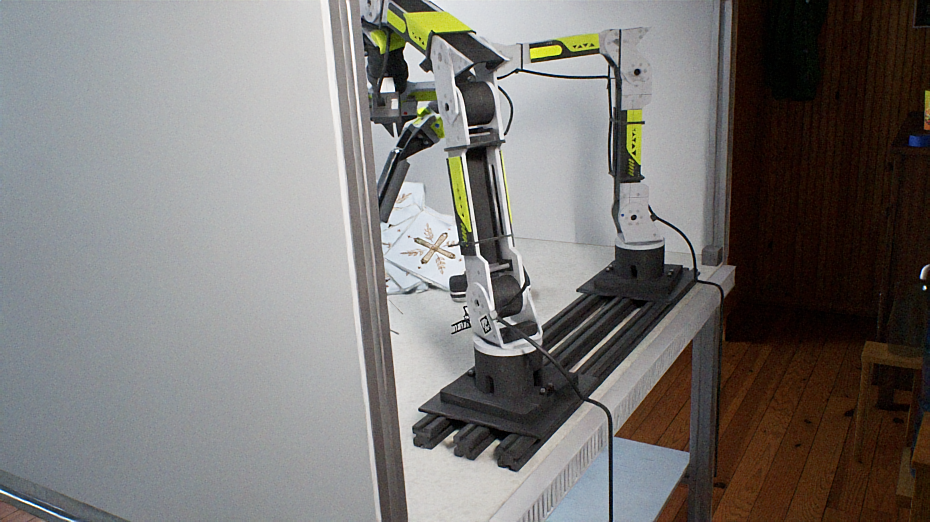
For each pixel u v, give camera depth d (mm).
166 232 747
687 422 2607
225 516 833
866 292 3372
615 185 1527
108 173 766
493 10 1910
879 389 2596
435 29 1054
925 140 2317
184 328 776
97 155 766
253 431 768
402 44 1202
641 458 1965
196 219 721
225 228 705
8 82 805
